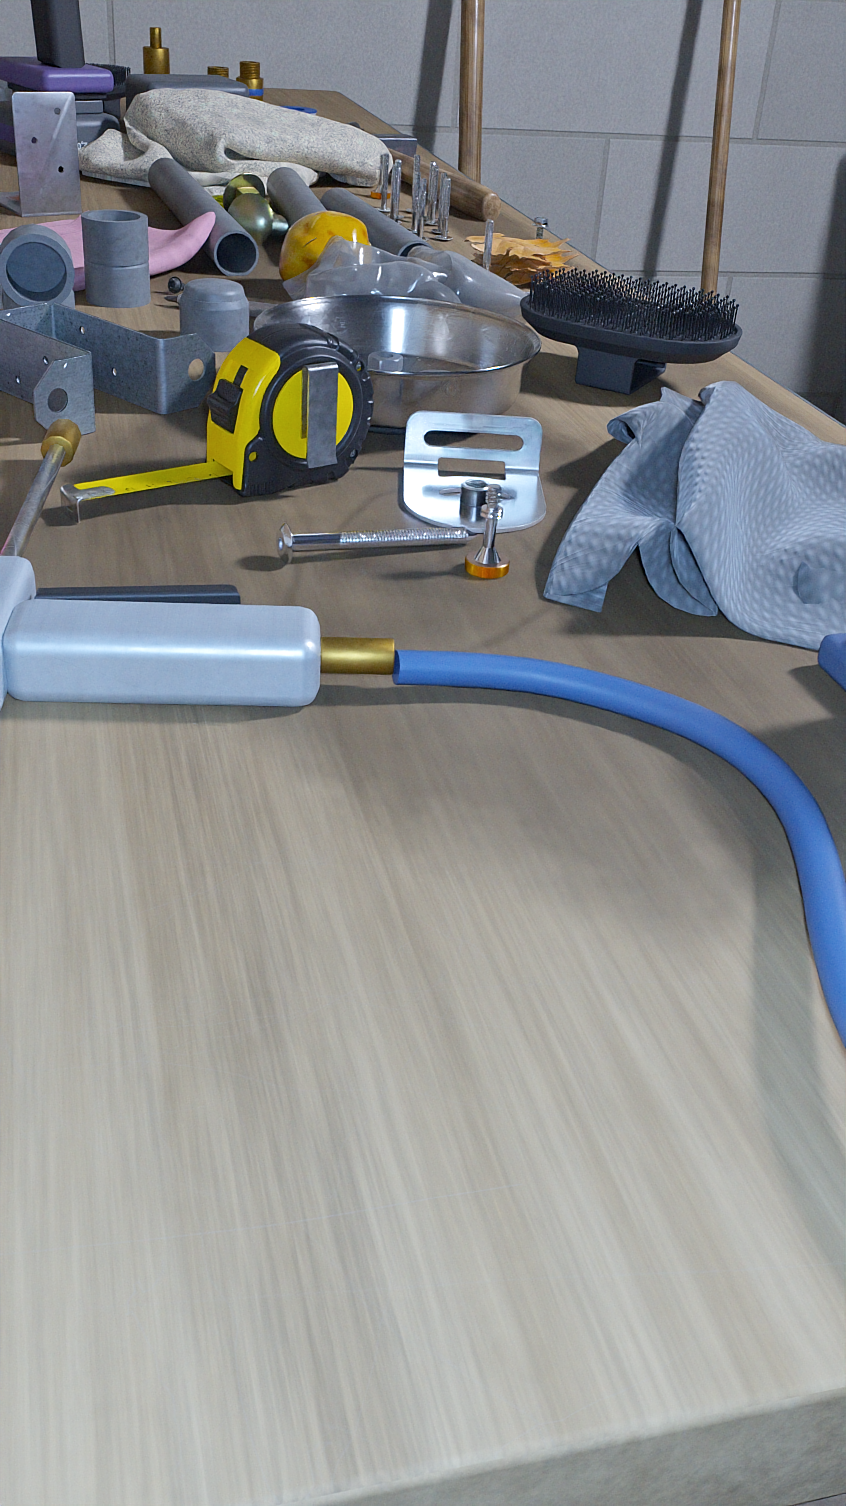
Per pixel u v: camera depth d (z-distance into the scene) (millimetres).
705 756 456
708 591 544
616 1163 304
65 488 590
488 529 561
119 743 439
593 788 435
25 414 699
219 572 554
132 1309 265
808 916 365
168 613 461
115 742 439
